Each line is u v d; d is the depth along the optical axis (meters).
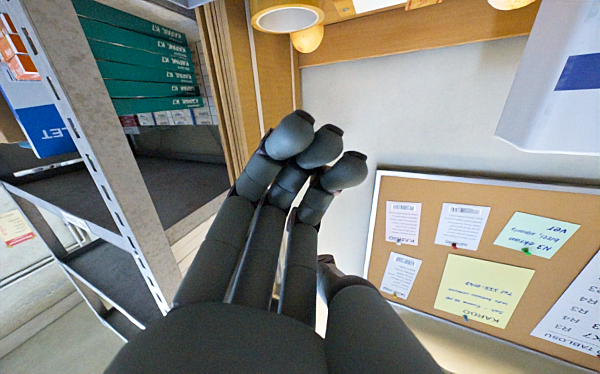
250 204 0.090
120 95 0.254
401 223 0.489
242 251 0.730
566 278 0.386
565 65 0.174
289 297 0.076
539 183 0.347
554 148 0.195
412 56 0.368
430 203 0.443
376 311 0.051
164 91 0.315
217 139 0.676
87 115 0.197
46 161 0.685
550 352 0.454
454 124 0.380
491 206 0.394
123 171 0.230
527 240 0.389
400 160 0.447
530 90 0.213
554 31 0.191
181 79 0.347
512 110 0.241
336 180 0.076
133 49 0.267
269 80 0.326
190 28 0.327
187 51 0.354
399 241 0.507
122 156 0.228
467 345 0.558
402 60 0.377
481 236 0.423
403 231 0.496
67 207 0.449
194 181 0.546
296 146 0.061
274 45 0.328
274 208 0.099
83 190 0.541
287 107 0.400
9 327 1.625
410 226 0.482
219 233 0.075
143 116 0.585
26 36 0.171
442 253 0.475
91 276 0.668
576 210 0.342
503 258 0.421
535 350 0.466
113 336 1.646
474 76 0.342
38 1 0.162
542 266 0.396
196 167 0.668
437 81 0.366
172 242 0.303
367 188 0.507
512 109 0.241
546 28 0.203
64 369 1.457
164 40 0.310
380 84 0.407
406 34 0.339
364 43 0.370
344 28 0.375
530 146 0.204
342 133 0.070
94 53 0.227
